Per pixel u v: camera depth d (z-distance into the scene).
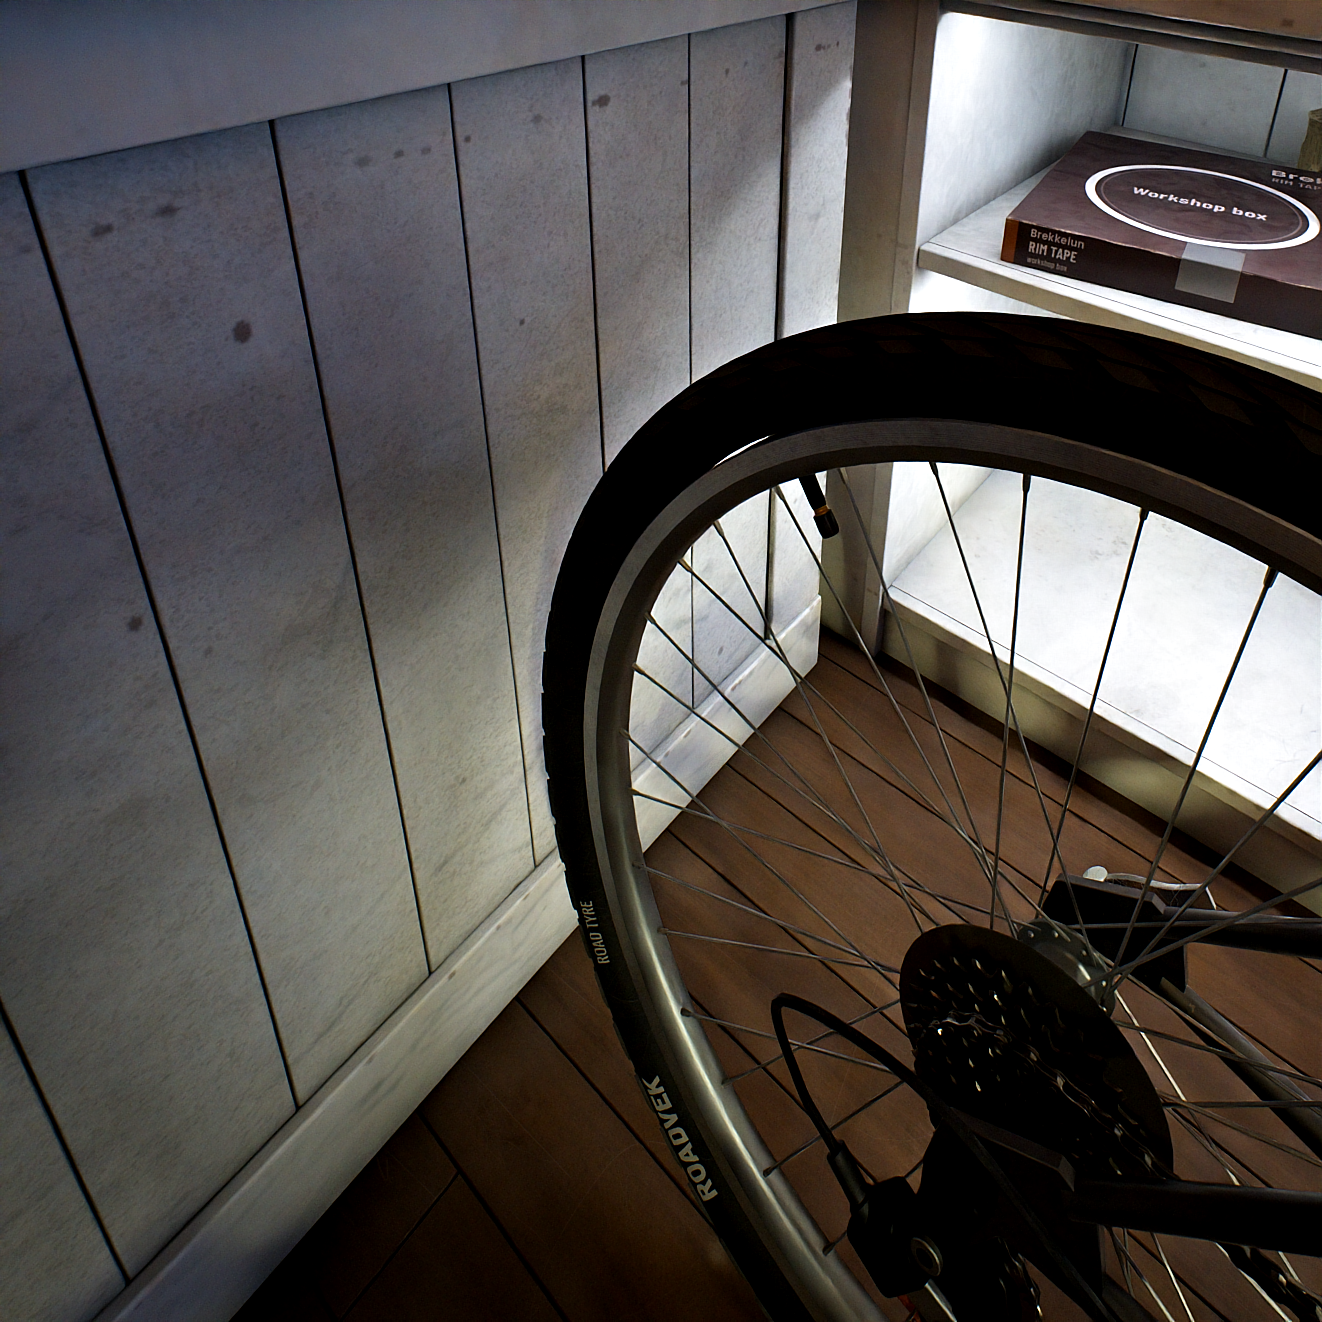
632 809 0.639
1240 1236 0.338
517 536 0.648
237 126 0.413
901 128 0.872
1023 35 0.971
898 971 0.493
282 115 0.426
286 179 0.451
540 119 0.567
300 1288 0.626
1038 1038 0.420
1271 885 0.885
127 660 0.451
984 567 1.116
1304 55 0.640
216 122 0.403
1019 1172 0.389
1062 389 0.378
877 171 0.903
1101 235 0.831
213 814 0.513
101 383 0.409
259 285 0.454
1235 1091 0.742
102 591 0.433
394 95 0.484
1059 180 0.959
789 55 0.749
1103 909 0.508
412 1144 0.691
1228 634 1.036
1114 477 0.379
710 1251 0.647
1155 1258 0.658
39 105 0.352
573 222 0.612
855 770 0.975
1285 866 0.870
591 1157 0.687
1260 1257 0.366
